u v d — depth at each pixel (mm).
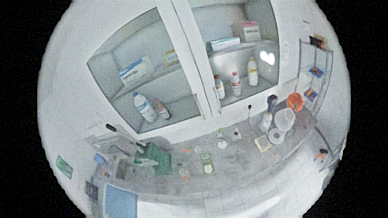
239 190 985
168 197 1163
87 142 1033
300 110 737
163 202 1076
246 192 909
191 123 516
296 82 790
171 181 734
